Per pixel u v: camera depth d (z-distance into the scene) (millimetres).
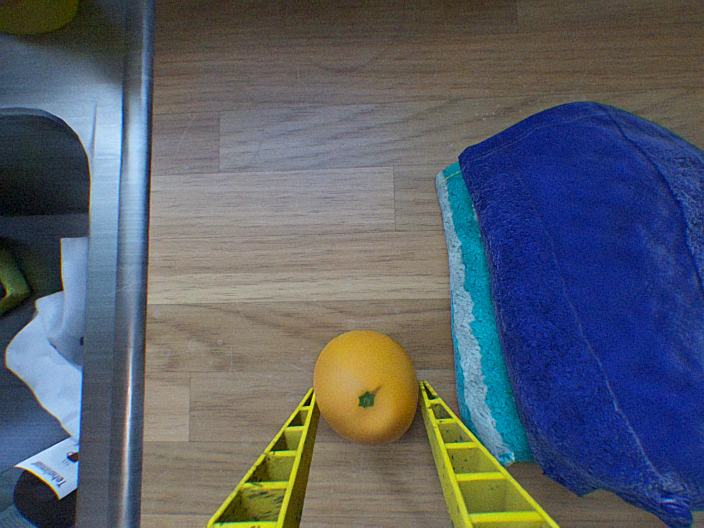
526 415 99
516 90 160
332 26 167
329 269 158
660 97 156
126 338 156
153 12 172
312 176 162
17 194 297
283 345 156
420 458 149
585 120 111
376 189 160
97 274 161
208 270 161
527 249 105
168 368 158
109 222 163
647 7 159
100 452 154
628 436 82
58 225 348
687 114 154
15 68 173
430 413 110
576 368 91
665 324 89
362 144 162
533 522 71
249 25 170
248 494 86
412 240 157
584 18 161
